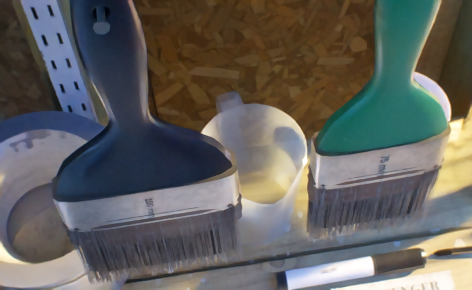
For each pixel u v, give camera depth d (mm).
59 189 426
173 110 1099
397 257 718
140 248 491
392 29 355
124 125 385
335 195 466
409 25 354
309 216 504
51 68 660
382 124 415
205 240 498
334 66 1071
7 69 972
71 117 674
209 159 422
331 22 992
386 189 470
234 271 734
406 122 418
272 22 975
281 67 1054
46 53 643
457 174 781
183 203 445
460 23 890
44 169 690
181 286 728
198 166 423
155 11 926
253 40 998
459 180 777
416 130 425
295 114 1154
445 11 887
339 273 714
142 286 729
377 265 716
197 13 940
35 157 682
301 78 1082
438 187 774
